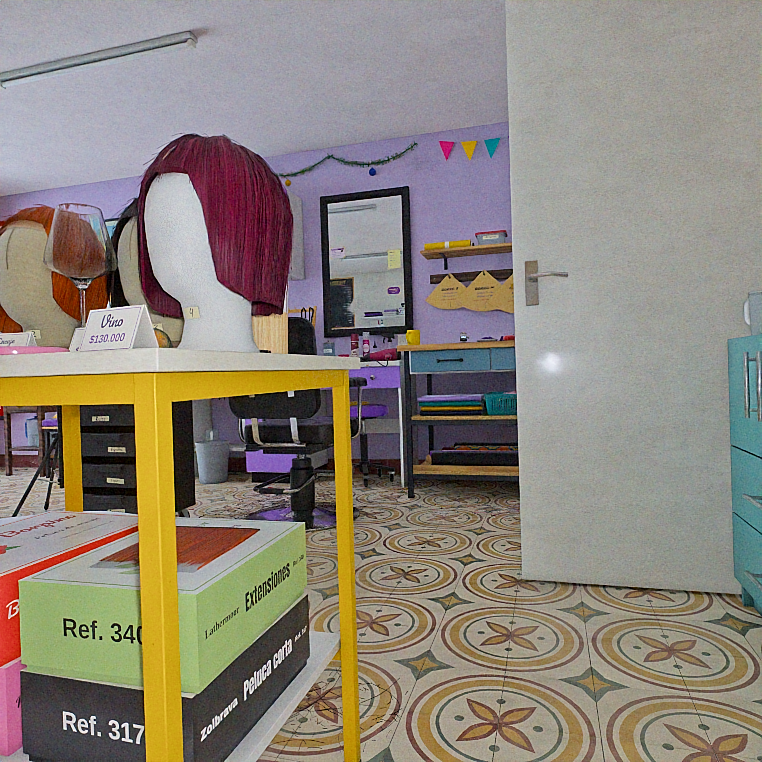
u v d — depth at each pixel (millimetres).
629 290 1833
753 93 1730
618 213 1839
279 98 3373
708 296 1771
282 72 3084
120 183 4629
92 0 2453
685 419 1794
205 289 738
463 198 3869
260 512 2972
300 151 4183
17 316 996
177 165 709
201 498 3450
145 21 2608
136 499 2522
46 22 2593
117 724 693
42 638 721
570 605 1742
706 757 1054
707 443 1778
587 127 1861
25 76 2988
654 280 1813
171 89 3229
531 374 1921
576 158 1872
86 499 2597
